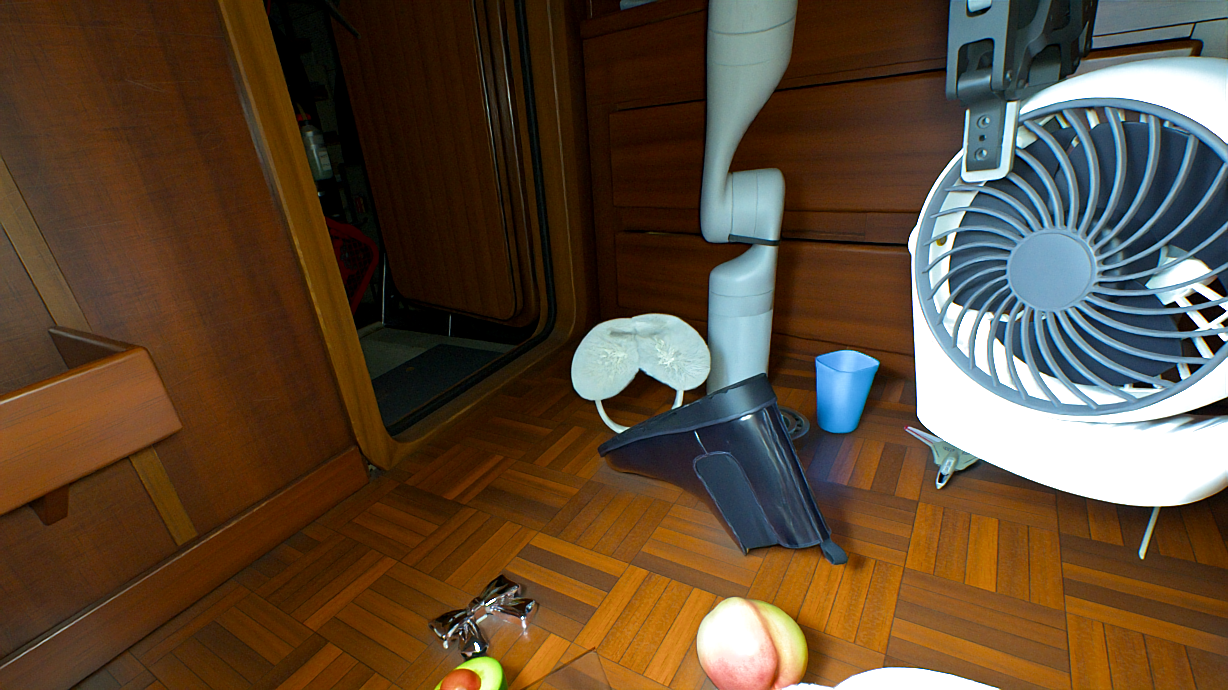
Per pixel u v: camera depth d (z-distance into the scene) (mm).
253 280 651
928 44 712
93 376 389
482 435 916
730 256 996
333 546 717
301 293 702
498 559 656
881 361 908
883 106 754
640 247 1124
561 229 1127
